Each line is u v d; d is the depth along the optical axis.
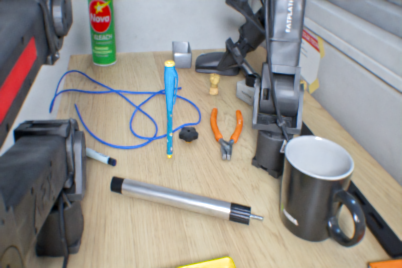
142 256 0.474
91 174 0.606
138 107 0.783
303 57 0.908
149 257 0.473
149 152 0.663
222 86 0.904
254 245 0.496
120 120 0.751
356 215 0.441
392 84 0.613
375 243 0.508
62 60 1.163
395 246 0.486
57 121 0.449
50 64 0.364
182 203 0.535
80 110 0.779
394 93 0.618
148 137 0.687
